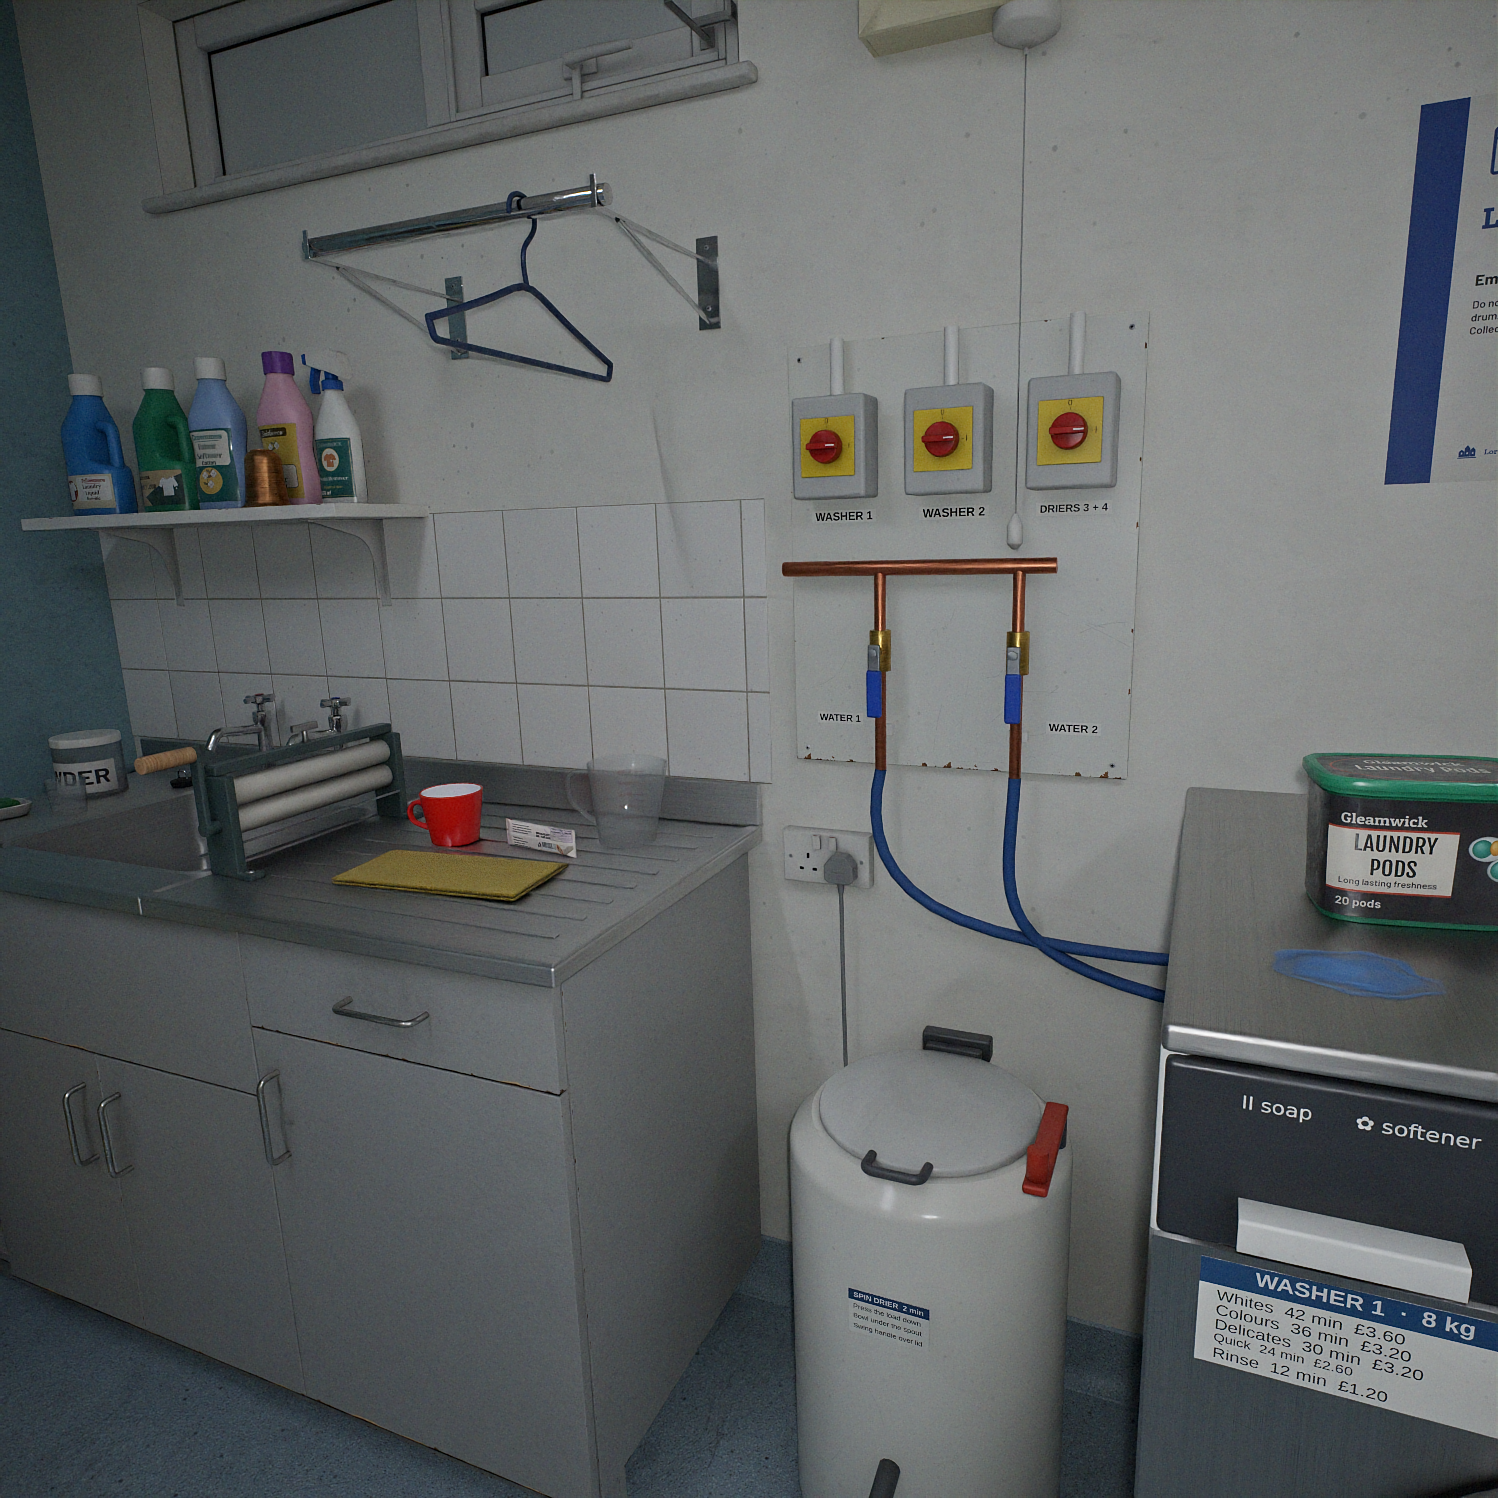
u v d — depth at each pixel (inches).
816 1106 53.86
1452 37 44.94
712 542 63.92
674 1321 60.91
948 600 58.28
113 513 77.48
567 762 71.85
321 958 52.91
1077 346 51.75
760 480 61.97
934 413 53.79
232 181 71.66
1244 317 50.25
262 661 81.66
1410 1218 25.80
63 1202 67.89
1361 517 50.05
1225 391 51.23
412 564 73.64
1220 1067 27.00
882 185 55.66
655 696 67.88
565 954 46.68
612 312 63.53
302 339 73.54
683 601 65.59
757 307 59.82
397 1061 52.27
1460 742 50.37
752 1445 61.86
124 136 76.18
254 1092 57.42
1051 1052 62.22
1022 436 54.86
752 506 62.36
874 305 57.15
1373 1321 26.92
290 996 54.50
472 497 70.56
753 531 62.67
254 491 68.01
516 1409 54.21
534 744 72.67
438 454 70.93
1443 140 45.78
